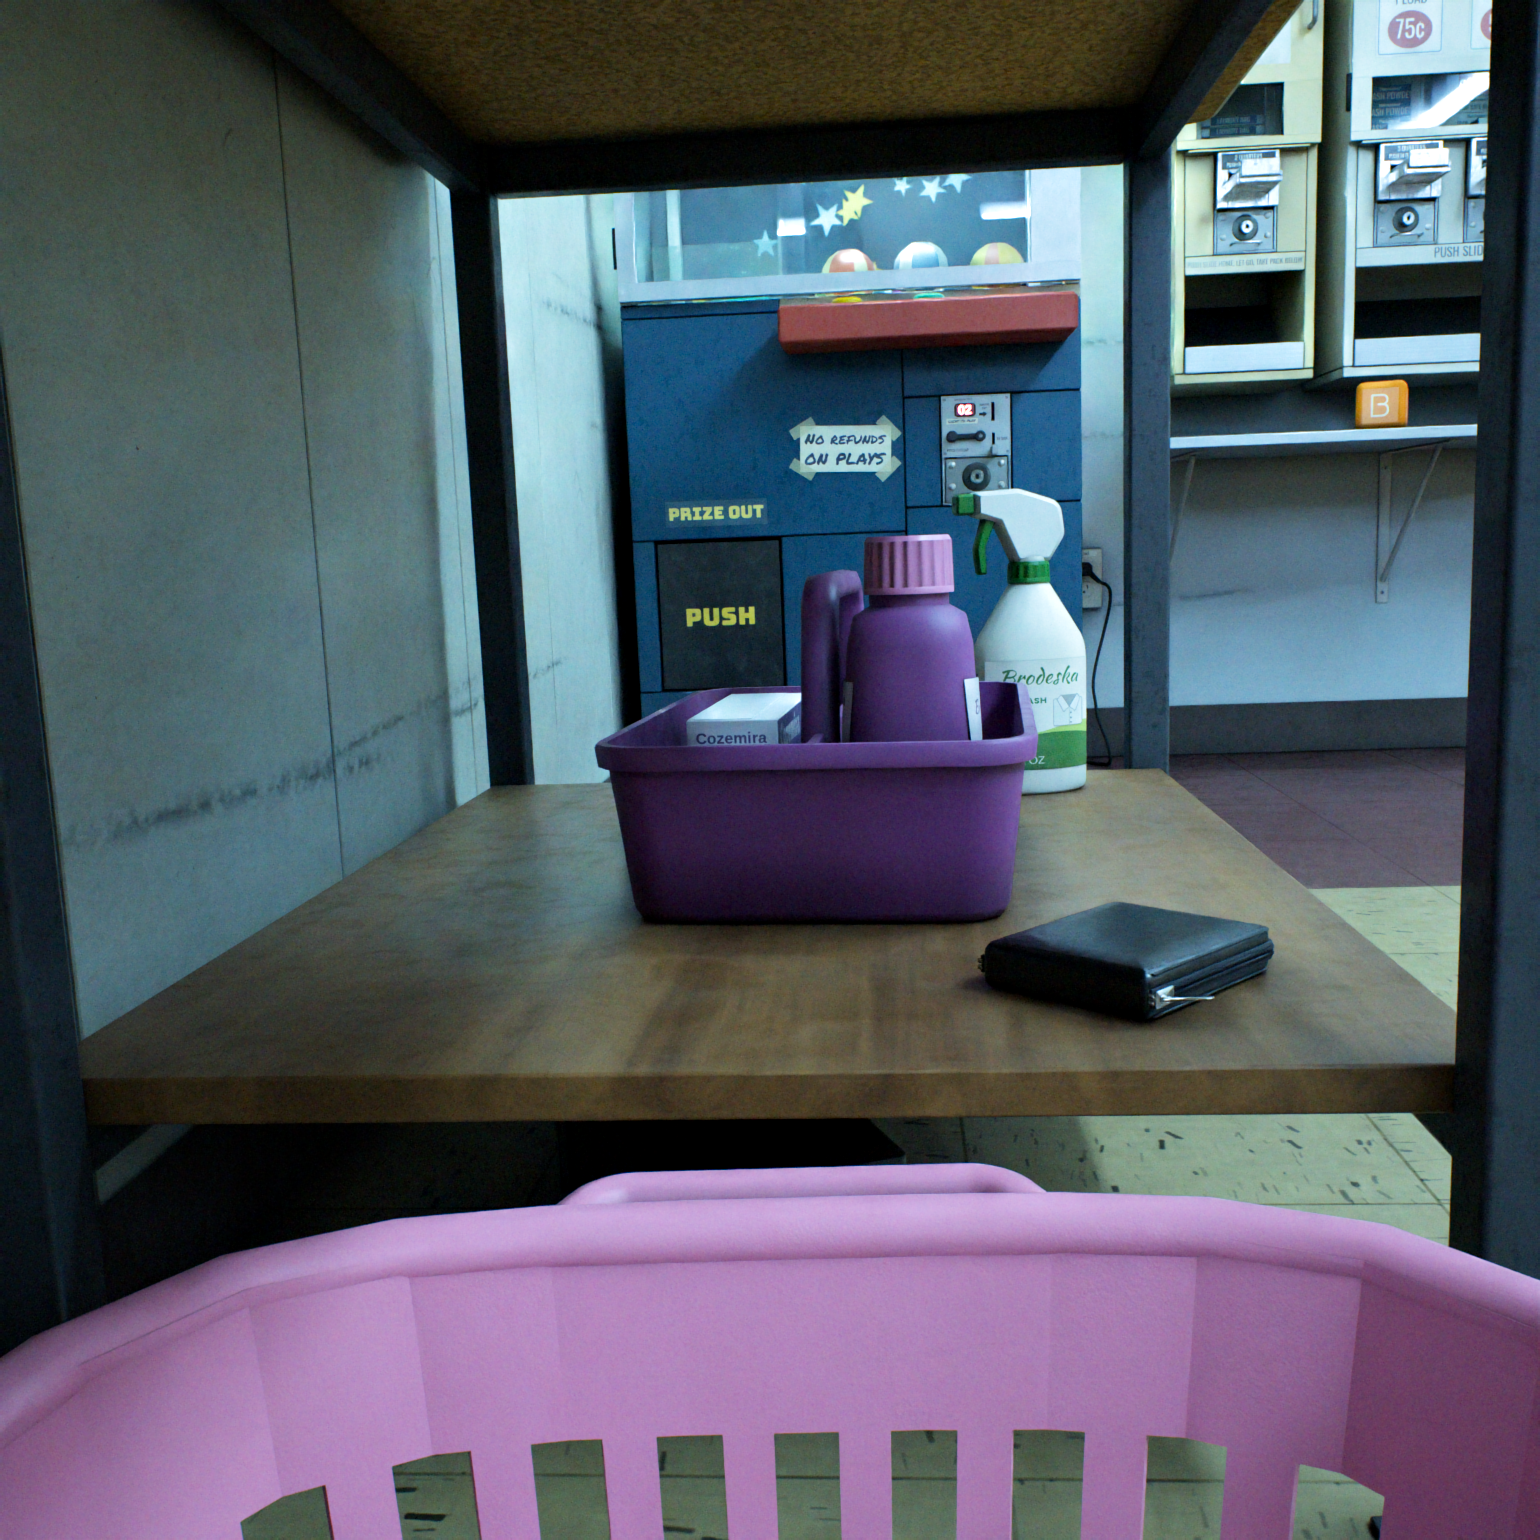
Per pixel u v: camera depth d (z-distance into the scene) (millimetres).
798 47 1174
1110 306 2939
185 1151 931
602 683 2347
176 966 934
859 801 875
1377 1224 411
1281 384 2760
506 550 1466
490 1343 432
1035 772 1324
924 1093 649
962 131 1379
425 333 1479
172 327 950
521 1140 1172
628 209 2311
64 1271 652
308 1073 672
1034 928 776
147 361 917
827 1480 732
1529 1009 584
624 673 2545
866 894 889
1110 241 2920
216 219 1018
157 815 915
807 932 884
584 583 2227
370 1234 432
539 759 1913
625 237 2317
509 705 1491
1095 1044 671
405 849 1186
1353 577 2988
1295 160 2619
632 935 893
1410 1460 390
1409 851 2084
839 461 2366
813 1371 433
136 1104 676
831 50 1184
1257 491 2975
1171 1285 426
